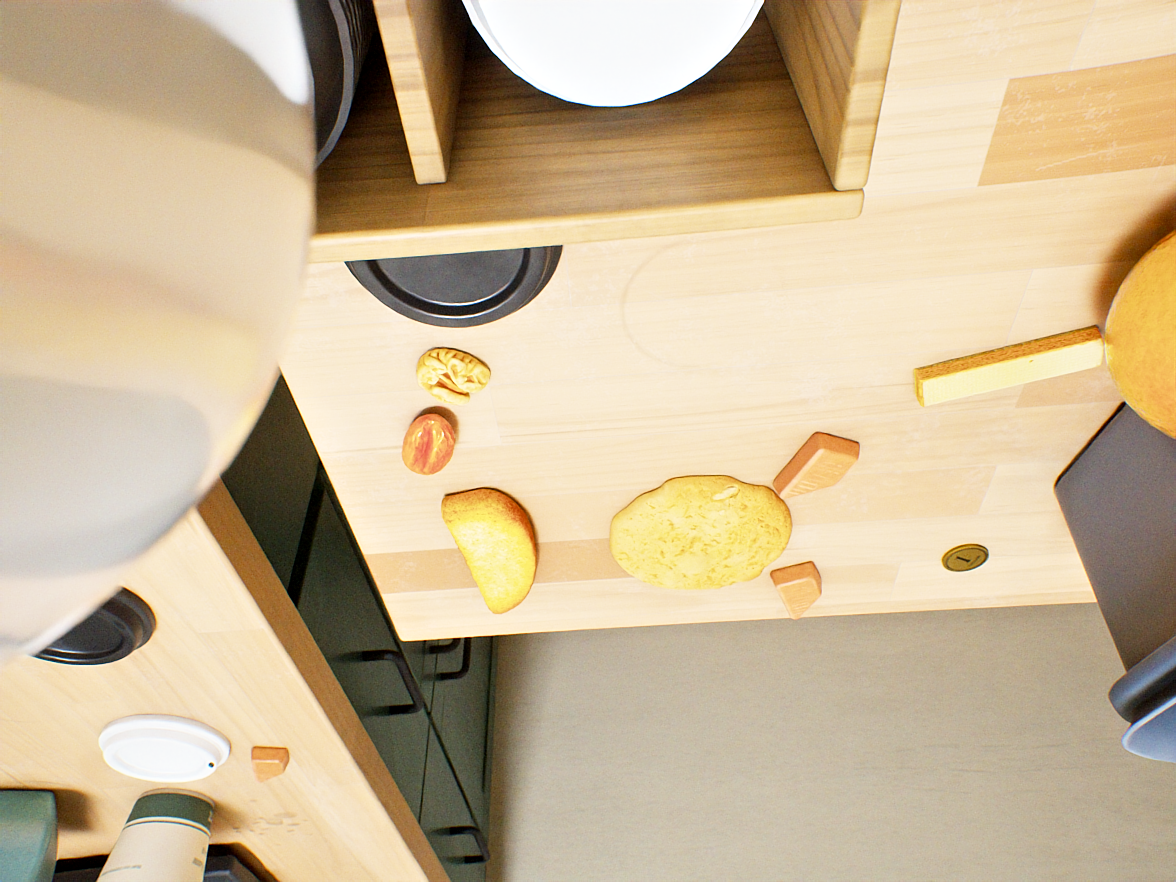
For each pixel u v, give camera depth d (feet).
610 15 0.705
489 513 1.565
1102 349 1.330
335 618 2.504
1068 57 1.045
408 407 1.434
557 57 0.728
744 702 5.294
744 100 0.794
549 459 1.533
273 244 0.179
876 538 1.719
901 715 5.168
